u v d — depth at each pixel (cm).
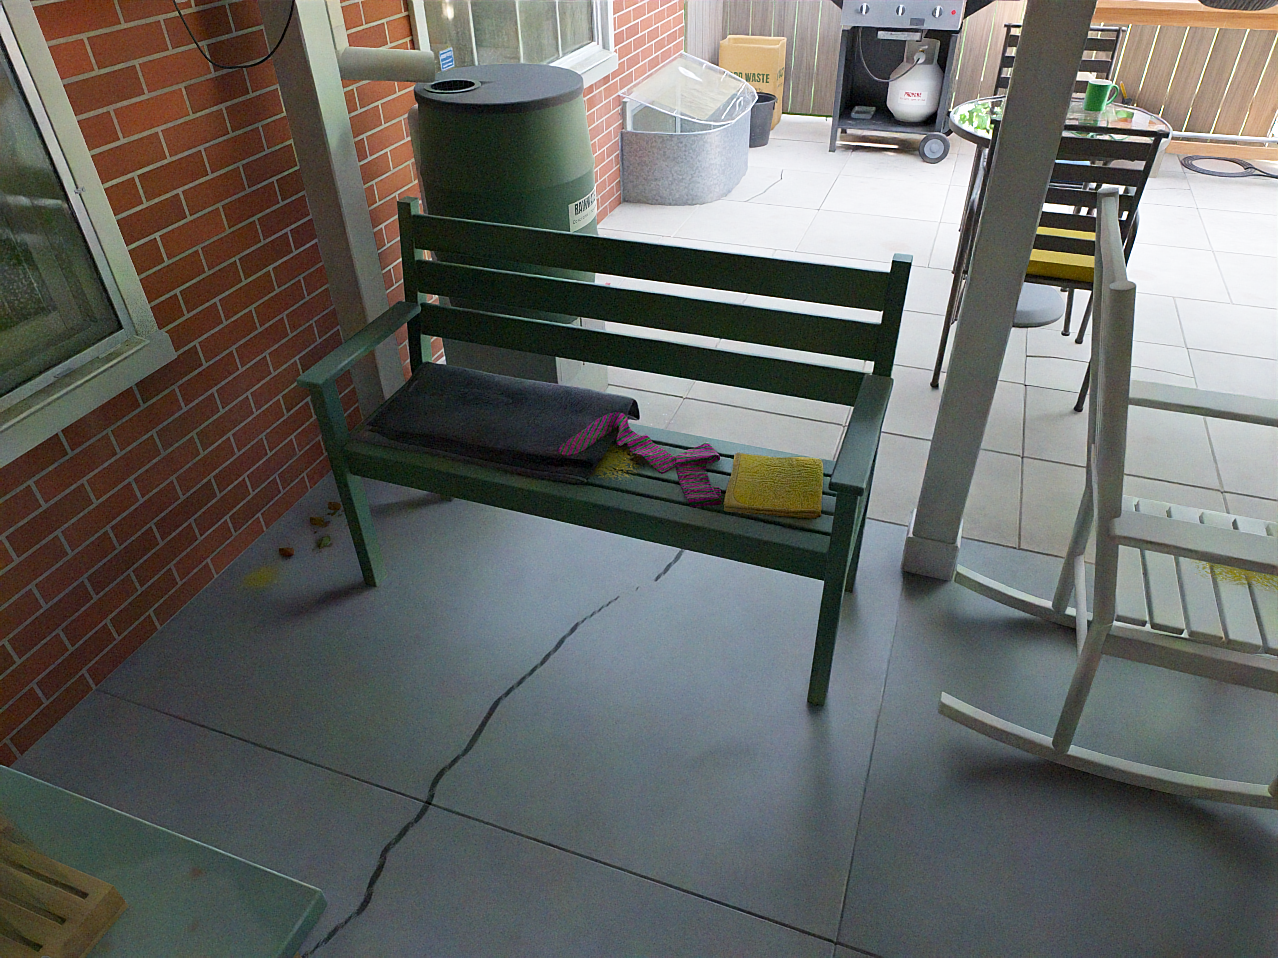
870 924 160.2
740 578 233.5
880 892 164.9
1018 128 165.2
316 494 266.4
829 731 194.0
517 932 160.3
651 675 207.7
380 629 221.2
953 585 229.8
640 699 202.1
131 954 83.9
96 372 186.0
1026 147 166.6
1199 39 485.9
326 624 223.0
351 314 250.8
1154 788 180.2
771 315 194.7
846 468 163.7
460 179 235.0
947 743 190.9
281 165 230.7
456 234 213.0
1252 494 257.6
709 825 176.5
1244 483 261.9
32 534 184.8
